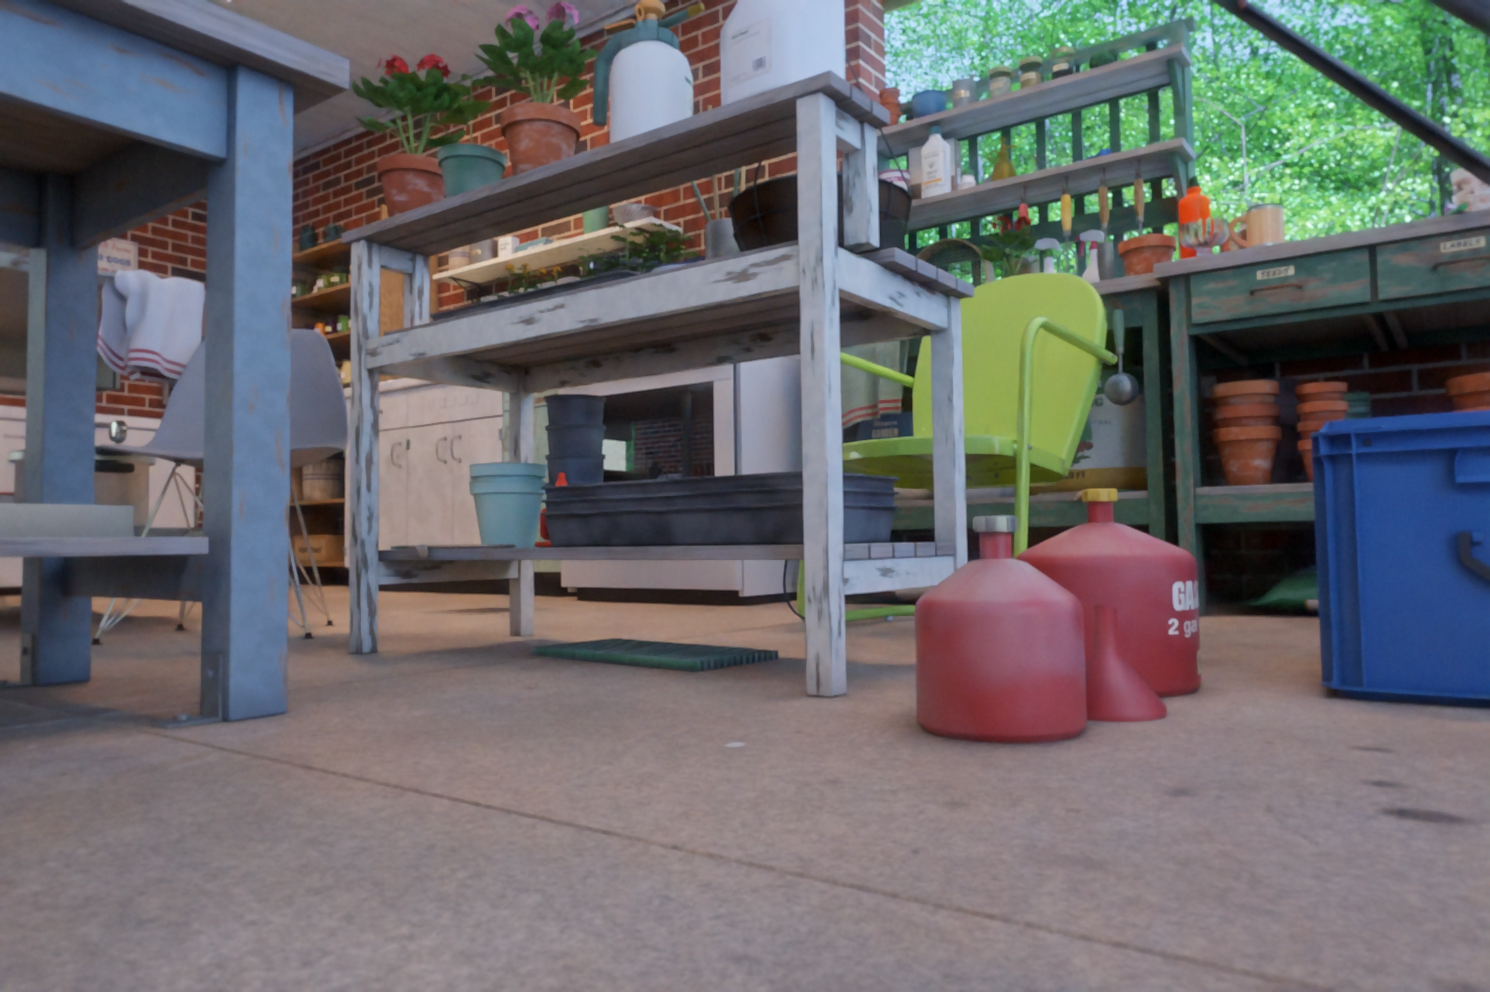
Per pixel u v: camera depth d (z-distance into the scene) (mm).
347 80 1250
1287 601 2392
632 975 456
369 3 4376
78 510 1113
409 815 733
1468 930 494
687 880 584
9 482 4522
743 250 1608
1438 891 549
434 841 668
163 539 1100
